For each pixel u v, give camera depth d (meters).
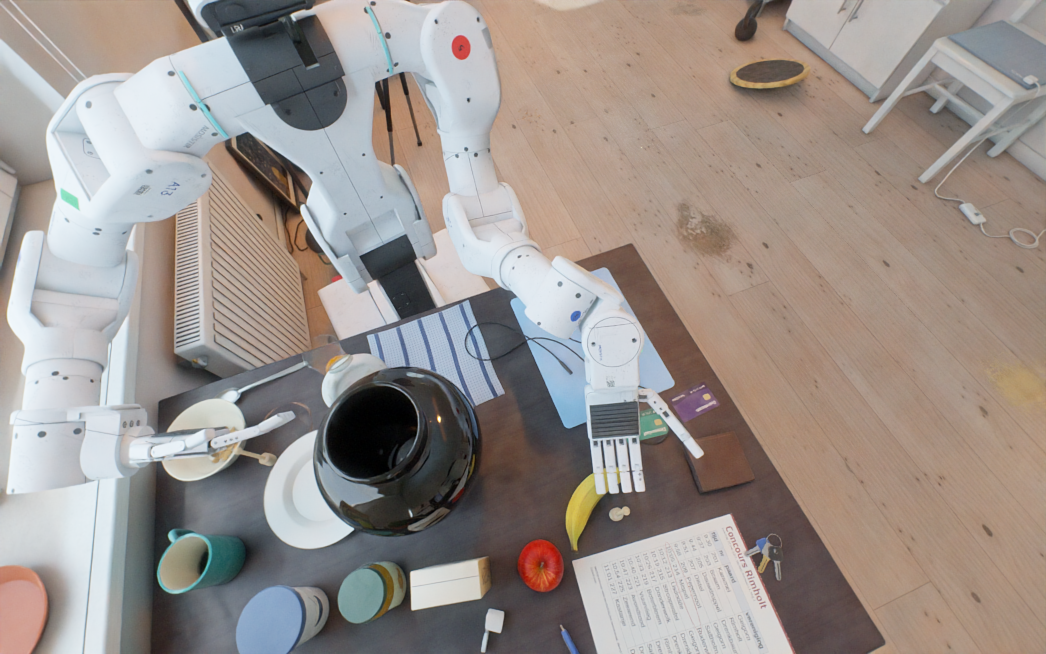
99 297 0.665
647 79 2.495
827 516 1.399
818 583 0.688
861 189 2.044
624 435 0.636
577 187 2.118
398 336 0.924
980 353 1.639
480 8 2.923
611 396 0.624
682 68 2.531
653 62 2.569
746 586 0.689
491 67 0.628
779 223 1.967
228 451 0.813
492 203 0.742
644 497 0.757
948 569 1.318
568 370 0.865
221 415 0.832
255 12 0.456
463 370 0.882
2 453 0.734
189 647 0.680
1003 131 1.911
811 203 2.015
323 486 0.558
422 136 2.337
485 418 0.834
